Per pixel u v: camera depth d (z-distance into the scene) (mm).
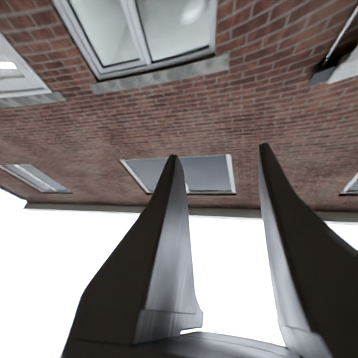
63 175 5083
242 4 1988
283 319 92
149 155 3819
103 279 72
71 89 2839
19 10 2348
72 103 3040
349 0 1989
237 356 67
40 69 2706
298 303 56
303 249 61
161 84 2551
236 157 3490
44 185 5973
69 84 2782
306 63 2220
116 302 67
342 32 2051
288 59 2199
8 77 2925
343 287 55
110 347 61
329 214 4570
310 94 2432
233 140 3162
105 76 2637
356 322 52
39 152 4341
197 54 2274
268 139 3039
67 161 4475
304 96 2452
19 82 2934
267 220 85
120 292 69
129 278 70
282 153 3244
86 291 72
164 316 82
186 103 2723
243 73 2316
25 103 3211
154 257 72
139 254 74
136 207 6045
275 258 80
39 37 2445
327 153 3123
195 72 2367
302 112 2608
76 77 2679
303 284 57
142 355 58
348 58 2039
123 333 62
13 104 3280
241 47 2154
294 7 1992
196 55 2282
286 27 2056
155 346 65
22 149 4347
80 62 2519
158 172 4400
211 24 2107
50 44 2461
